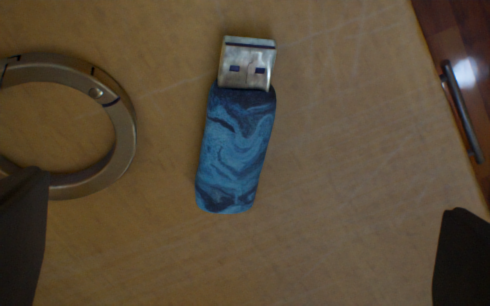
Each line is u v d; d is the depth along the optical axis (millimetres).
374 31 178
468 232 92
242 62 173
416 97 191
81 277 225
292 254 225
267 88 178
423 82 188
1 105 184
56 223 210
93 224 211
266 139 187
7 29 171
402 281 236
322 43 179
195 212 211
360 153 202
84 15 170
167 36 175
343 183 208
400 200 213
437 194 213
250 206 201
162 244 218
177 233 216
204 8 171
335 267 229
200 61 180
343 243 223
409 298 241
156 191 205
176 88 184
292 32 177
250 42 175
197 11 172
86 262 221
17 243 85
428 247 227
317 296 237
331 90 188
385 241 224
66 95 184
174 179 203
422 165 206
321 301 239
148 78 182
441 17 1247
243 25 175
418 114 195
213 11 172
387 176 207
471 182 211
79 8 169
